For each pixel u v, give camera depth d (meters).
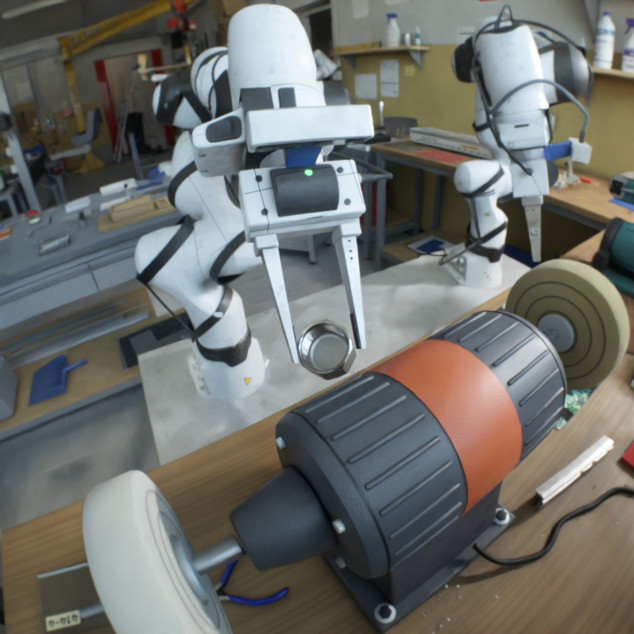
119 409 1.683
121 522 0.157
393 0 2.208
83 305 2.525
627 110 1.327
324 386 0.829
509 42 0.400
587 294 0.318
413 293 1.115
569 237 1.881
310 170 0.289
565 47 0.430
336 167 0.312
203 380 0.850
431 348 0.272
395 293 1.121
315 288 2.490
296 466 0.235
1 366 1.421
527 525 0.361
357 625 0.297
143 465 1.419
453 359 0.253
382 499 0.189
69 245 1.239
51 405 1.442
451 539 0.307
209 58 0.517
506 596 0.300
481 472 0.216
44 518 0.387
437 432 0.213
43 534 0.368
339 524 0.189
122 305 2.104
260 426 0.521
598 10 1.206
